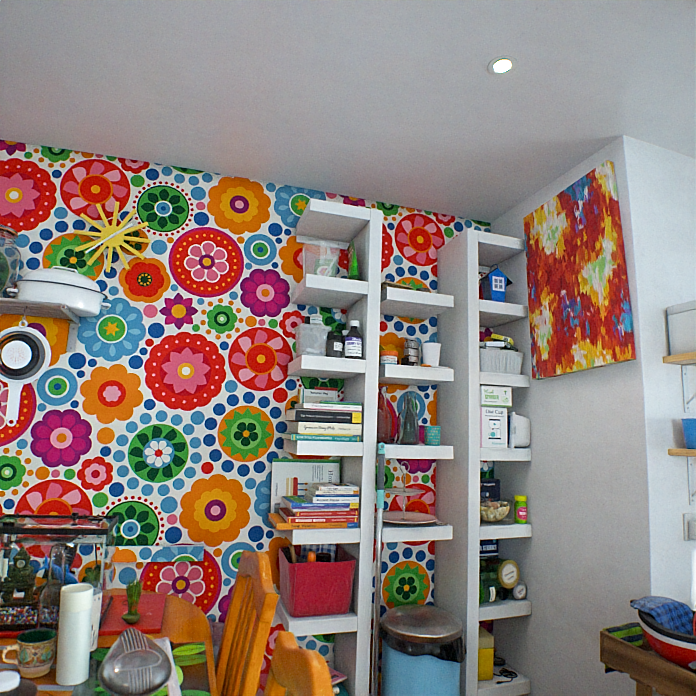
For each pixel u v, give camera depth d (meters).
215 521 1.865
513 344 2.165
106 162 1.941
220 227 2.047
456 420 2.048
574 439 1.801
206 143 1.854
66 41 1.331
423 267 2.318
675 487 1.511
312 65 1.426
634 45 1.277
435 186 2.132
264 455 1.961
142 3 1.205
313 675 0.620
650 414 1.522
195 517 1.845
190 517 1.839
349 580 1.729
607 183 1.698
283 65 1.429
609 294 1.649
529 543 1.981
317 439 1.767
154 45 1.353
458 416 2.036
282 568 1.782
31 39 1.320
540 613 1.872
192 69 1.451
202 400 1.920
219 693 1.260
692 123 1.589
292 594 1.670
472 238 2.096
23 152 1.847
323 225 2.027
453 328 2.142
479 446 1.953
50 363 1.770
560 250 1.910
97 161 1.931
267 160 1.967
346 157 1.928
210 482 1.882
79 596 1.040
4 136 1.807
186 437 1.880
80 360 1.804
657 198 1.688
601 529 1.635
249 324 2.023
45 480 1.706
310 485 1.967
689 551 1.492
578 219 1.827
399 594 2.042
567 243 1.874
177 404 1.889
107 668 0.818
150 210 1.968
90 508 1.738
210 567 1.833
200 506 1.857
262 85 1.520
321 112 1.649
